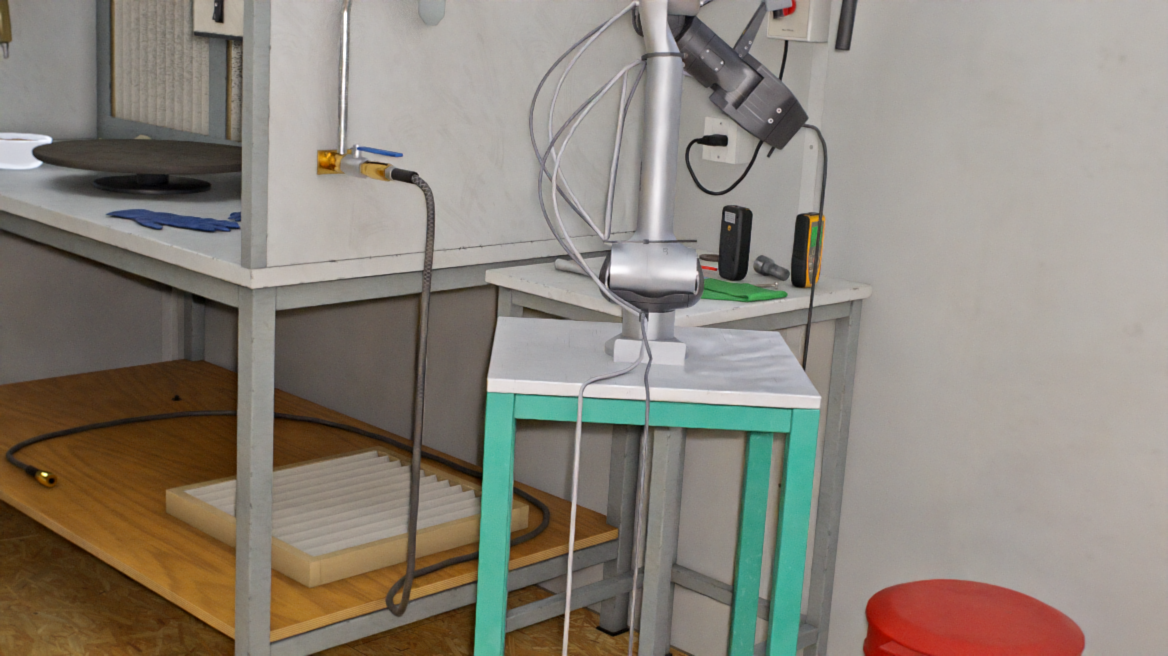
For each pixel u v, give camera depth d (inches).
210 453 127.23
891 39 96.47
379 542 104.59
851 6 86.73
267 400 89.92
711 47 82.45
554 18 99.62
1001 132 91.82
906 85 96.08
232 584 100.44
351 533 107.01
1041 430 92.20
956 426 96.35
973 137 93.18
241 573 92.12
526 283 92.82
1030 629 83.19
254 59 84.17
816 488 104.71
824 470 100.62
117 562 103.62
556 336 78.15
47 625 112.93
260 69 84.56
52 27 140.35
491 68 96.63
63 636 111.27
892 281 98.47
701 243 109.49
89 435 130.05
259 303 88.18
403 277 95.51
